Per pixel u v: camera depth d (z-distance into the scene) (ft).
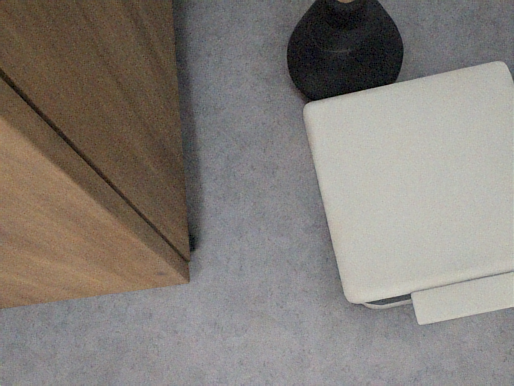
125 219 1.183
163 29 1.832
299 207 2.101
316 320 1.965
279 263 2.043
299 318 1.973
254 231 2.091
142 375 1.971
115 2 1.328
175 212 1.630
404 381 1.871
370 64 2.059
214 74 2.322
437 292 1.277
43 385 1.998
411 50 2.257
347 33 1.985
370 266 1.289
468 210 1.305
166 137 1.653
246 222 2.106
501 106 1.377
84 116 1.025
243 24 2.384
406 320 1.932
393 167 1.358
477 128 1.366
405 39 2.276
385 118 1.401
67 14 1.014
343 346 1.927
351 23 1.954
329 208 1.349
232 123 2.242
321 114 1.423
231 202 2.137
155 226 1.399
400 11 2.320
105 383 1.976
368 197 1.341
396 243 1.299
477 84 1.402
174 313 2.027
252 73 2.304
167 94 1.751
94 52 1.129
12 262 1.319
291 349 1.943
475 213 1.301
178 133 1.832
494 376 1.846
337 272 2.009
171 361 1.975
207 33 2.389
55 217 1.085
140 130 1.385
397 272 1.278
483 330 1.894
